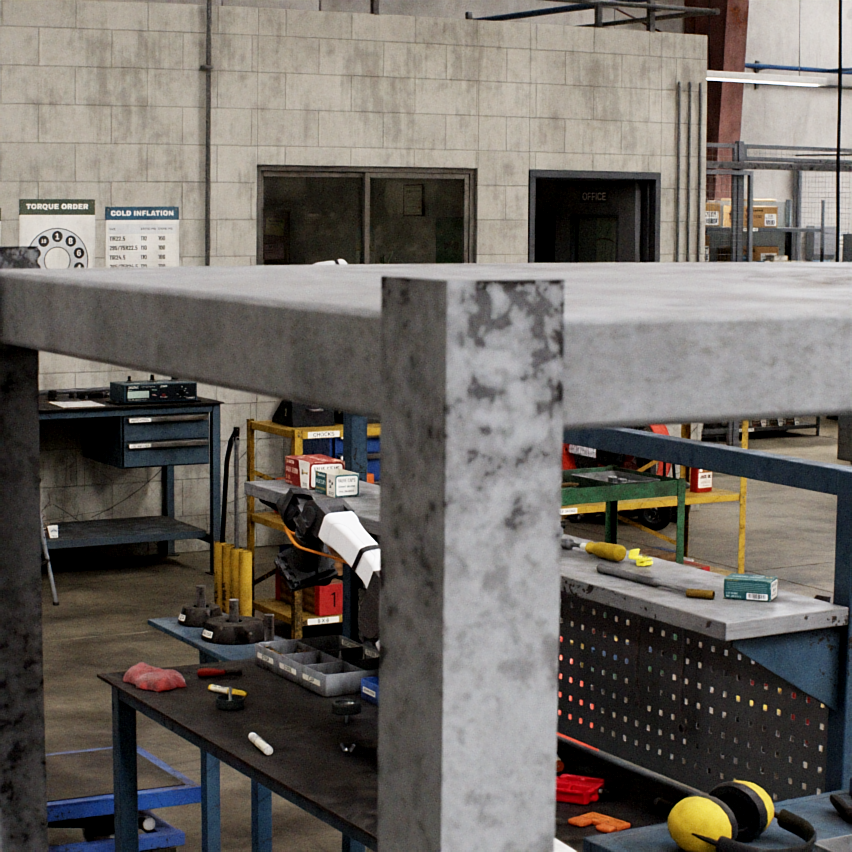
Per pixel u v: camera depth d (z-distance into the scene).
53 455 10.728
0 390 0.920
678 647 3.712
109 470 10.890
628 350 0.563
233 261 11.126
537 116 11.977
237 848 6.009
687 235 12.550
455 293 0.529
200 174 10.983
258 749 3.935
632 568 3.591
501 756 0.549
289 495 3.826
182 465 11.093
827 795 3.149
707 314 0.576
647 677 3.801
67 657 8.533
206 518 11.192
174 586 10.163
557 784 3.632
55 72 10.530
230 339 0.666
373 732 4.074
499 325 0.536
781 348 0.589
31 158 10.513
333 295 0.658
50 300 0.821
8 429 0.923
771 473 3.413
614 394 0.562
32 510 0.933
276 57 11.132
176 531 10.508
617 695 3.891
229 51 10.994
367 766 3.824
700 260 12.648
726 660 3.587
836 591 3.271
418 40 11.547
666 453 3.674
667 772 3.755
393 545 0.559
